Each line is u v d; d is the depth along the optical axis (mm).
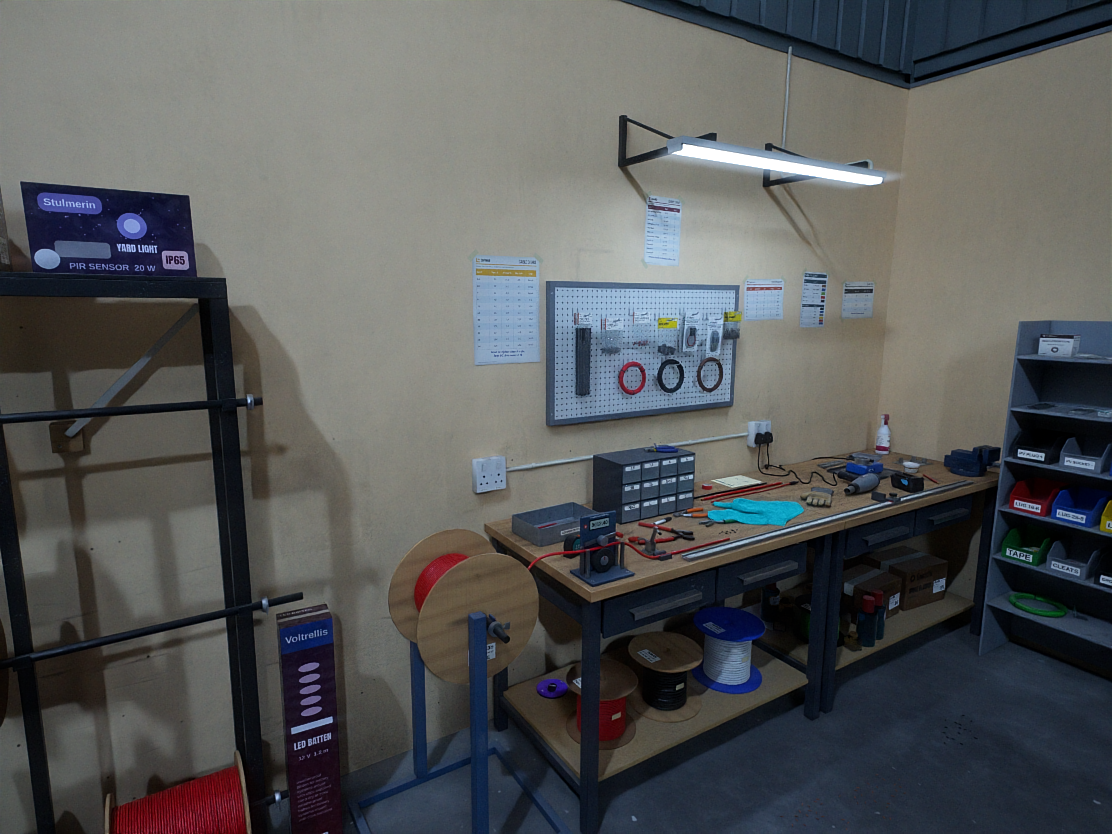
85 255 1585
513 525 2518
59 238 1556
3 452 1490
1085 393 3147
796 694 3027
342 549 2371
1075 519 2990
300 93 2083
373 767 2544
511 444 2687
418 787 2440
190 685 2168
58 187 1542
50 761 1994
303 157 2114
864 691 3058
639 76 2758
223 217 2019
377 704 2537
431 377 2457
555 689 2727
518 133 2501
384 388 2366
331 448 2296
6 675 1609
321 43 2095
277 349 2155
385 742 2580
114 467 1964
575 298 2714
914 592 3479
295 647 1979
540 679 2816
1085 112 3094
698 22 2874
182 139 1936
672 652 2623
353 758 2517
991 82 3404
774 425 3561
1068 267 3193
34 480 1869
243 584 1798
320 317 2212
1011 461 3171
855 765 2574
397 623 2074
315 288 2190
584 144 2664
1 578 1864
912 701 2988
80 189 1562
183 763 2193
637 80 2756
